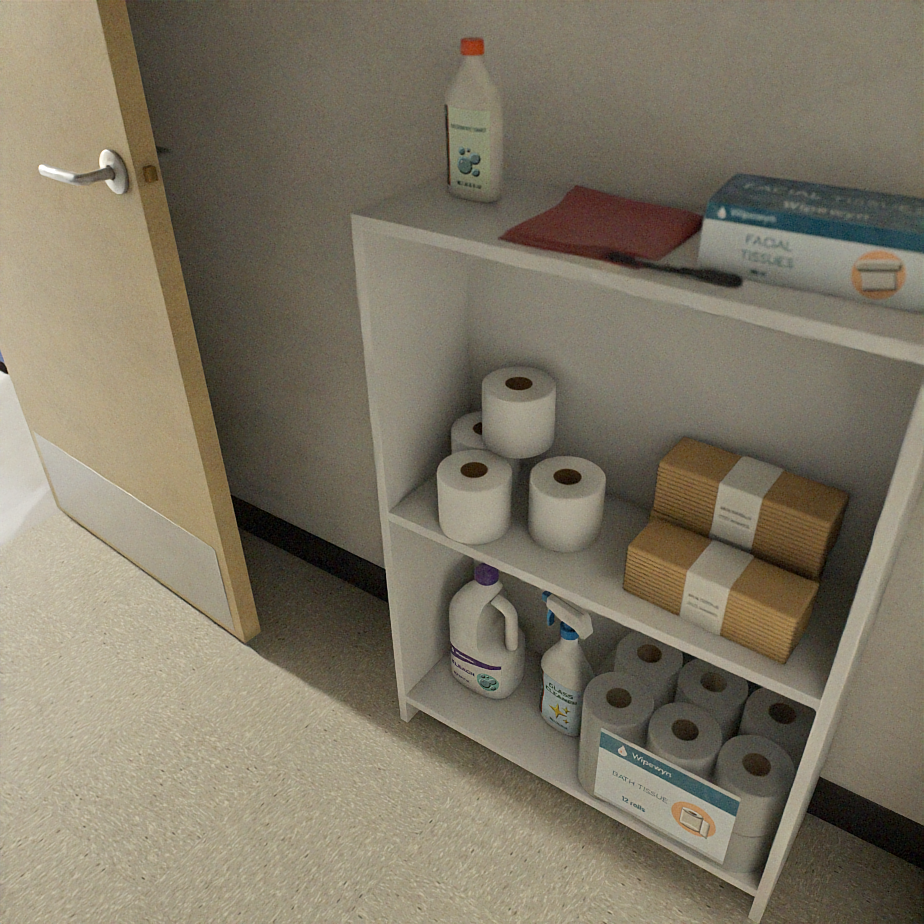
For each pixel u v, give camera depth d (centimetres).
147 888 140.1
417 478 141.6
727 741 128.4
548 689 151.0
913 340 78.6
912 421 81.5
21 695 174.1
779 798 121.2
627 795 137.2
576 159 115.2
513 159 120.8
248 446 197.5
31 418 205.4
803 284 87.5
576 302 125.4
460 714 158.5
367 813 150.9
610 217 105.7
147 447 169.2
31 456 246.8
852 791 140.8
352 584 199.3
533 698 161.2
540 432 129.4
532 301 129.9
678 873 140.4
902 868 139.8
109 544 210.7
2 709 171.2
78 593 198.9
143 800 153.7
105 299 151.7
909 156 91.9
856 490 113.8
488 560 128.6
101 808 152.5
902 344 78.6
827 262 85.2
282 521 203.9
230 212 161.7
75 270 154.1
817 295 87.1
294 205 150.8
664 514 121.6
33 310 174.8
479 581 150.3
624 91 106.8
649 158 109.2
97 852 145.5
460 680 163.2
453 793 153.9
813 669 108.6
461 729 156.5
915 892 136.4
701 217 103.2
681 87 102.5
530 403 125.7
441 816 150.2
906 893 136.3
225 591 177.2
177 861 144.0
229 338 181.4
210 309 180.4
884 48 88.4
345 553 194.6
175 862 143.8
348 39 127.1
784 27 92.9
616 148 111.1
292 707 170.6
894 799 136.4
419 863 143.0
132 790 155.5
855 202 87.2
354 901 137.8
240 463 203.2
